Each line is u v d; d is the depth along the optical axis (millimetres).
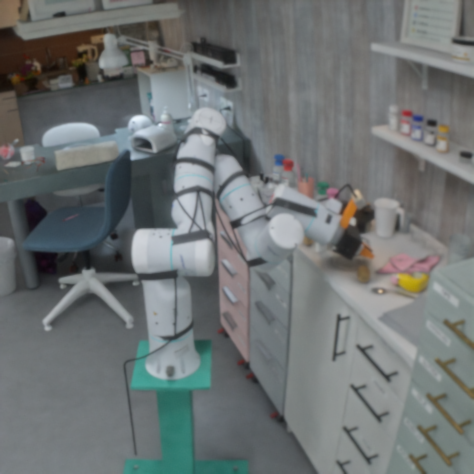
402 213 1669
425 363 1129
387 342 1320
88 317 3259
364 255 1466
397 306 1402
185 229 1465
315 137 2402
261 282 2225
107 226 2861
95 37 5999
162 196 3260
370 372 1461
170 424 1717
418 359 1157
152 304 1528
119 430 2416
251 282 2341
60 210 3344
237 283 2525
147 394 2599
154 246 1456
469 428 977
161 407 1691
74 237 2979
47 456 2336
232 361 2705
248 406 2408
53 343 3081
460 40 1220
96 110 4438
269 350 2262
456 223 1562
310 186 2270
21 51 5967
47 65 6002
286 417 2167
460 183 1507
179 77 4002
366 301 1451
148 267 1474
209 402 2478
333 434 1747
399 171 1827
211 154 1572
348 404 1618
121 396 2615
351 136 2101
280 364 2160
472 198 1463
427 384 1128
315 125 2376
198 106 3731
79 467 2254
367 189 2068
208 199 1509
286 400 2143
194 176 1522
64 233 3044
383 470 1427
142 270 1489
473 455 963
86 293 3500
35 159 3377
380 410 1424
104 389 2679
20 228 3454
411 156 1737
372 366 1446
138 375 1637
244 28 2857
